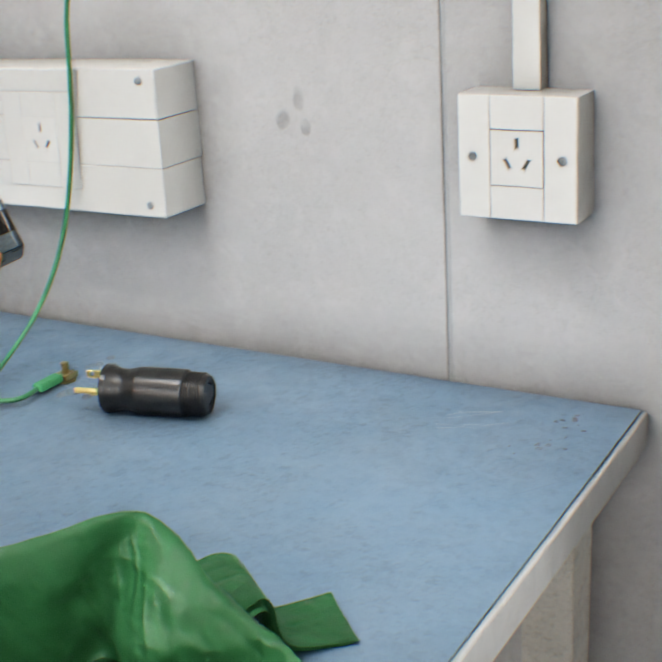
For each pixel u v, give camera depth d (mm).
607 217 829
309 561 673
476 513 715
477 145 822
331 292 965
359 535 698
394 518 715
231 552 687
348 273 951
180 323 1055
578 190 799
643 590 905
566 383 885
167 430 857
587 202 819
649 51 779
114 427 867
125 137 951
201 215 1006
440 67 858
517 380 904
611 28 787
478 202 835
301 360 977
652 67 781
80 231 1081
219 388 929
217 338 1039
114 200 977
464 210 843
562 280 861
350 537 696
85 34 1009
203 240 1014
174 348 1021
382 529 703
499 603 624
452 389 901
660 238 815
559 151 794
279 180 956
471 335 912
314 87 914
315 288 971
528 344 890
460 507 724
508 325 894
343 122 911
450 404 874
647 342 843
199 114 975
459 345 920
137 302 1073
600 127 812
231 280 1012
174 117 948
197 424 865
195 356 999
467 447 803
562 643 861
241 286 1008
